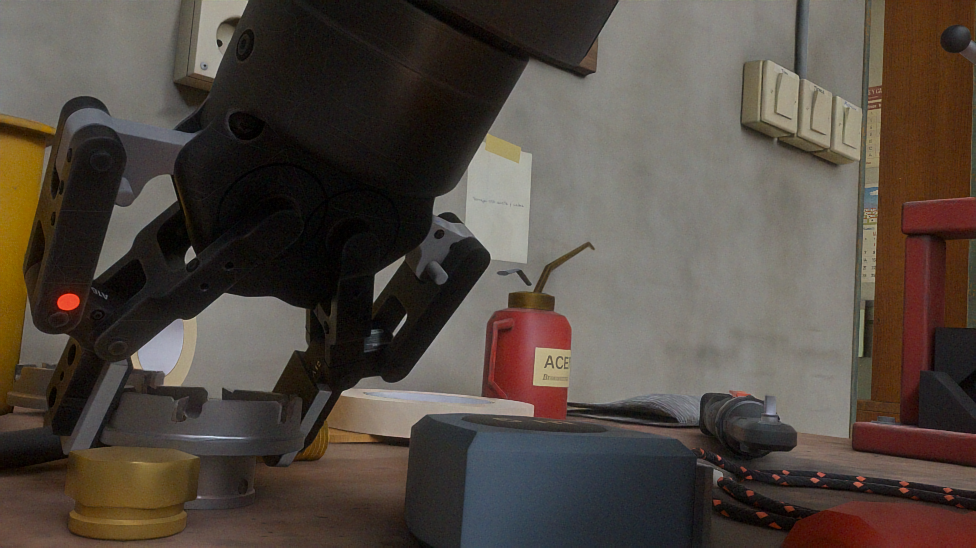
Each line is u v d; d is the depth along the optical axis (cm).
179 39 68.9
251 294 26.1
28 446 30.2
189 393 30.4
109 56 65.7
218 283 24.5
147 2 67.6
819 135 130.6
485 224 90.7
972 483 49.6
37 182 39.6
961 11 236.3
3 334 38.2
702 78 117.4
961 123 233.0
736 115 122.7
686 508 23.0
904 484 43.5
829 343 139.8
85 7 64.6
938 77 238.8
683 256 113.8
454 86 22.1
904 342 68.2
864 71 148.9
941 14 240.2
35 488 27.6
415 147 22.6
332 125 21.8
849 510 17.6
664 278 111.0
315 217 25.5
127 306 24.3
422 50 21.3
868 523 17.0
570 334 72.3
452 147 23.4
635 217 107.3
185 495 23.0
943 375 64.8
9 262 38.4
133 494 21.8
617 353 104.6
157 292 24.1
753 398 52.4
